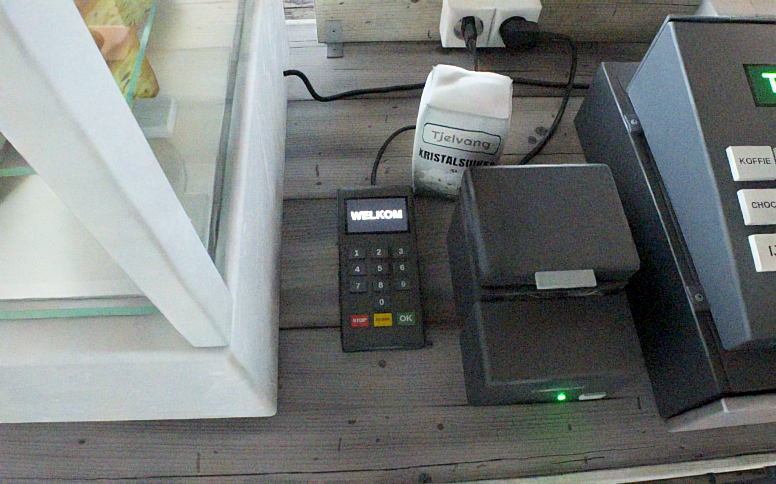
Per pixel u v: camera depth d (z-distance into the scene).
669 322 0.468
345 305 0.503
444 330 0.527
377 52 0.714
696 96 0.442
